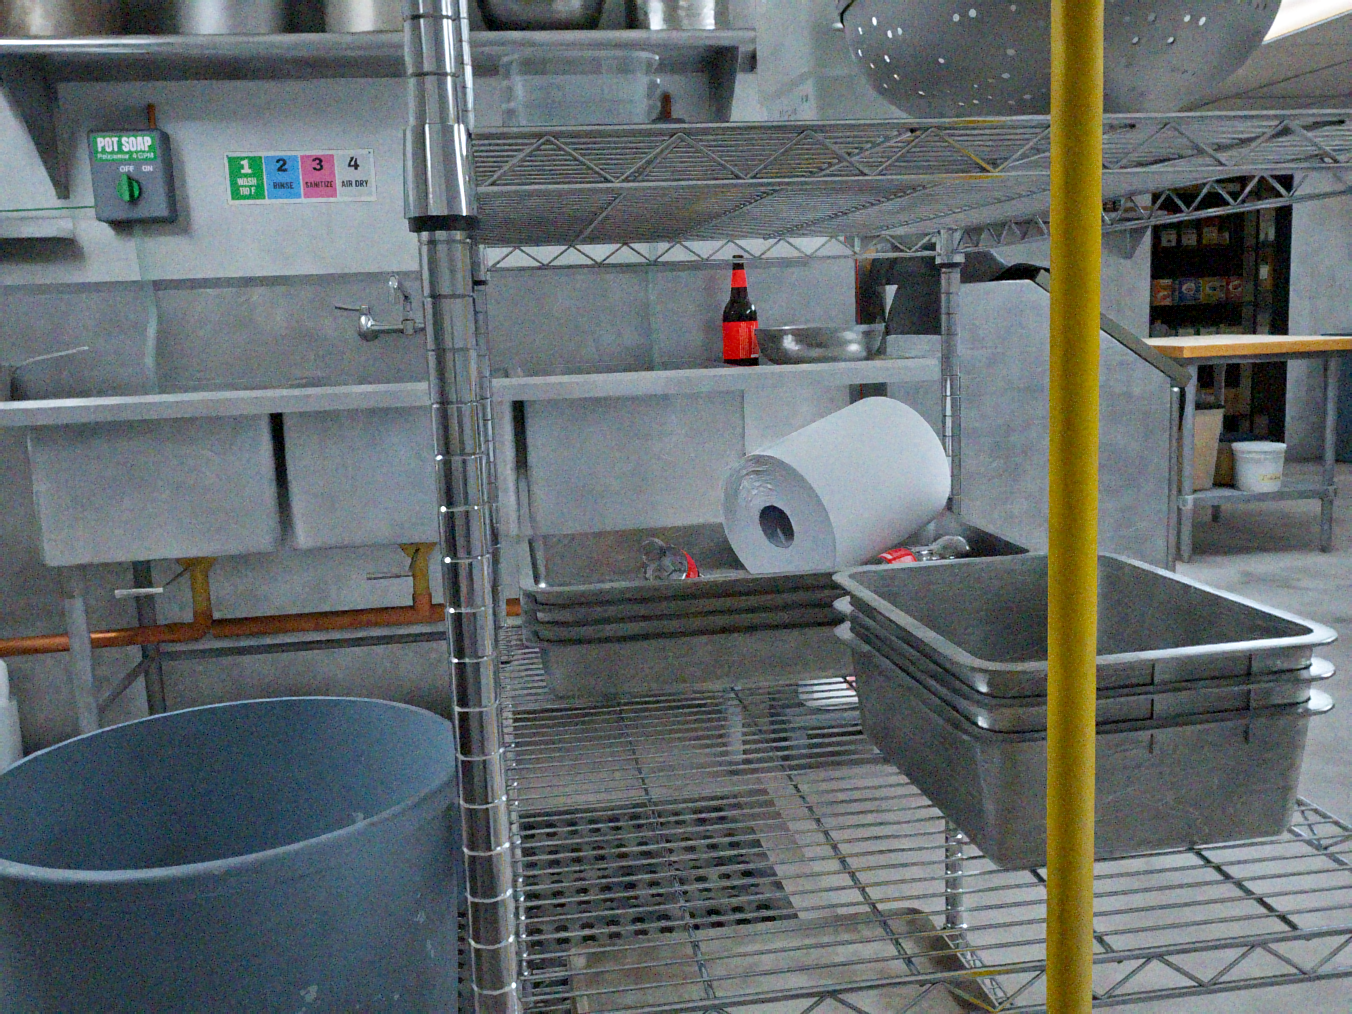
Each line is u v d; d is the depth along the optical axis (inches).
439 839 48.95
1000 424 125.68
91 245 117.25
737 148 27.36
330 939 44.37
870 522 51.59
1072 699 23.68
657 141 25.39
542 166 28.60
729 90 115.77
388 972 46.61
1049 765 24.22
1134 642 40.50
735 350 116.66
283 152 118.38
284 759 60.20
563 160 27.77
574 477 102.21
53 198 116.18
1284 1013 70.02
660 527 58.20
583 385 99.64
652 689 47.54
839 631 40.82
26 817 52.46
